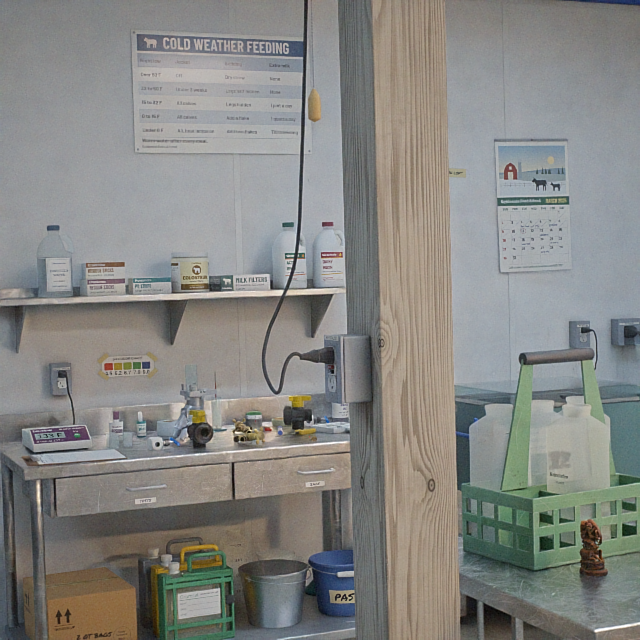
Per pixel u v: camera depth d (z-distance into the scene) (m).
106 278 4.547
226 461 4.211
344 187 2.237
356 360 2.151
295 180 5.033
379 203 2.121
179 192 4.852
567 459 2.437
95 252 4.734
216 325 4.922
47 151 4.656
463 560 2.462
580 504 2.414
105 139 4.737
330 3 5.071
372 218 2.136
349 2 2.185
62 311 4.692
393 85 2.125
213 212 4.906
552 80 5.476
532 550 2.362
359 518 2.237
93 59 4.712
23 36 4.613
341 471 4.385
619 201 5.624
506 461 2.458
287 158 5.018
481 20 5.335
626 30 5.615
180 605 4.273
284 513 5.051
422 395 2.161
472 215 5.343
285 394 5.040
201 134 4.874
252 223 4.969
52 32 4.652
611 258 5.615
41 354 4.667
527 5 5.419
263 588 4.434
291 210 5.030
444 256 2.170
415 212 2.147
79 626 4.196
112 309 4.764
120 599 4.254
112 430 4.553
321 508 5.112
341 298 5.122
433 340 2.166
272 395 5.019
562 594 2.189
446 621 2.190
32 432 4.337
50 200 4.665
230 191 4.930
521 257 5.430
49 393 4.681
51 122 4.659
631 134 5.639
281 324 5.026
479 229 5.357
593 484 2.572
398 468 2.147
